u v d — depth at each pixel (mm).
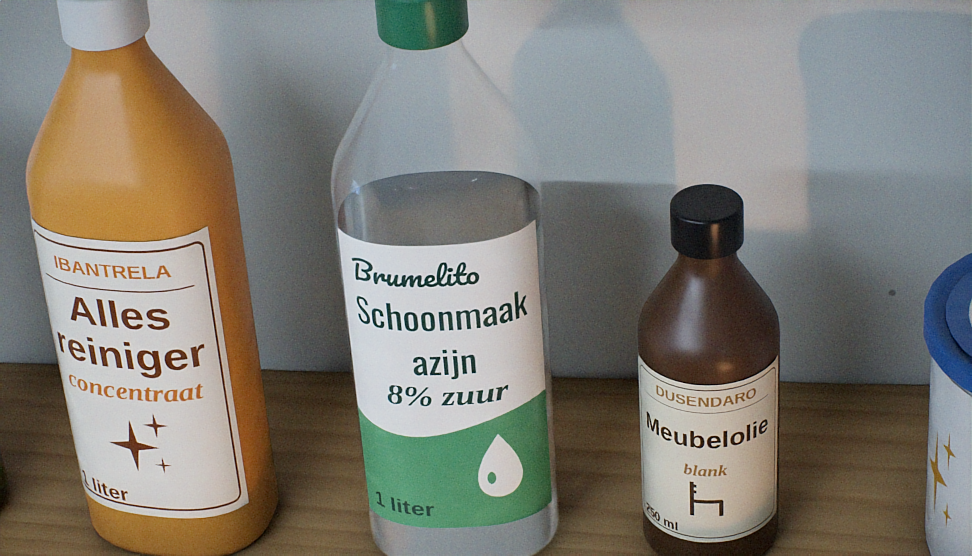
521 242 981
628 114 1104
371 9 1090
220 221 1005
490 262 979
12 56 1128
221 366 1032
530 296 998
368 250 980
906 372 1163
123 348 1022
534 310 1004
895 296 1139
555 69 1095
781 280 1143
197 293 1008
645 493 1057
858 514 1083
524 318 1001
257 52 1111
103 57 970
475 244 973
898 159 1098
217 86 1123
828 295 1144
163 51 1117
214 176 994
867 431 1132
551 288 1162
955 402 986
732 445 1017
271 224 1163
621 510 1097
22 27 1119
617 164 1119
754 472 1030
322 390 1188
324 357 1203
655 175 1120
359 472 1133
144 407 1038
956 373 971
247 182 1151
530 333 1007
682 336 995
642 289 1156
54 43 1121
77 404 1053
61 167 985
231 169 1013
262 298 1188
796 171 1109
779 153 1104
